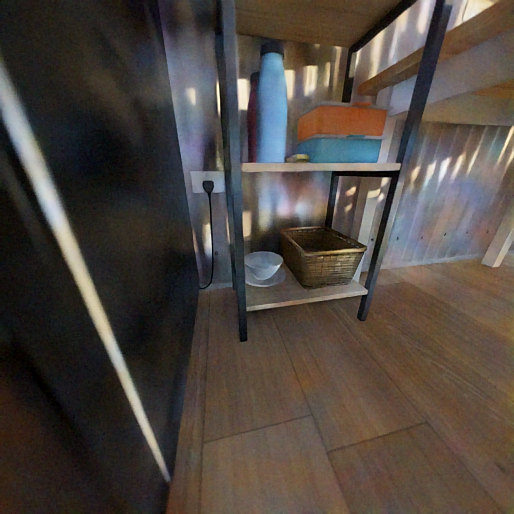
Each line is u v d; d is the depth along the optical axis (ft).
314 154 1.537
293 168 1.367
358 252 1.876
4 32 0.334
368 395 1.451
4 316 0.302
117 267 0.625
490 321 2.152
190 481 1.054
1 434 0.344
